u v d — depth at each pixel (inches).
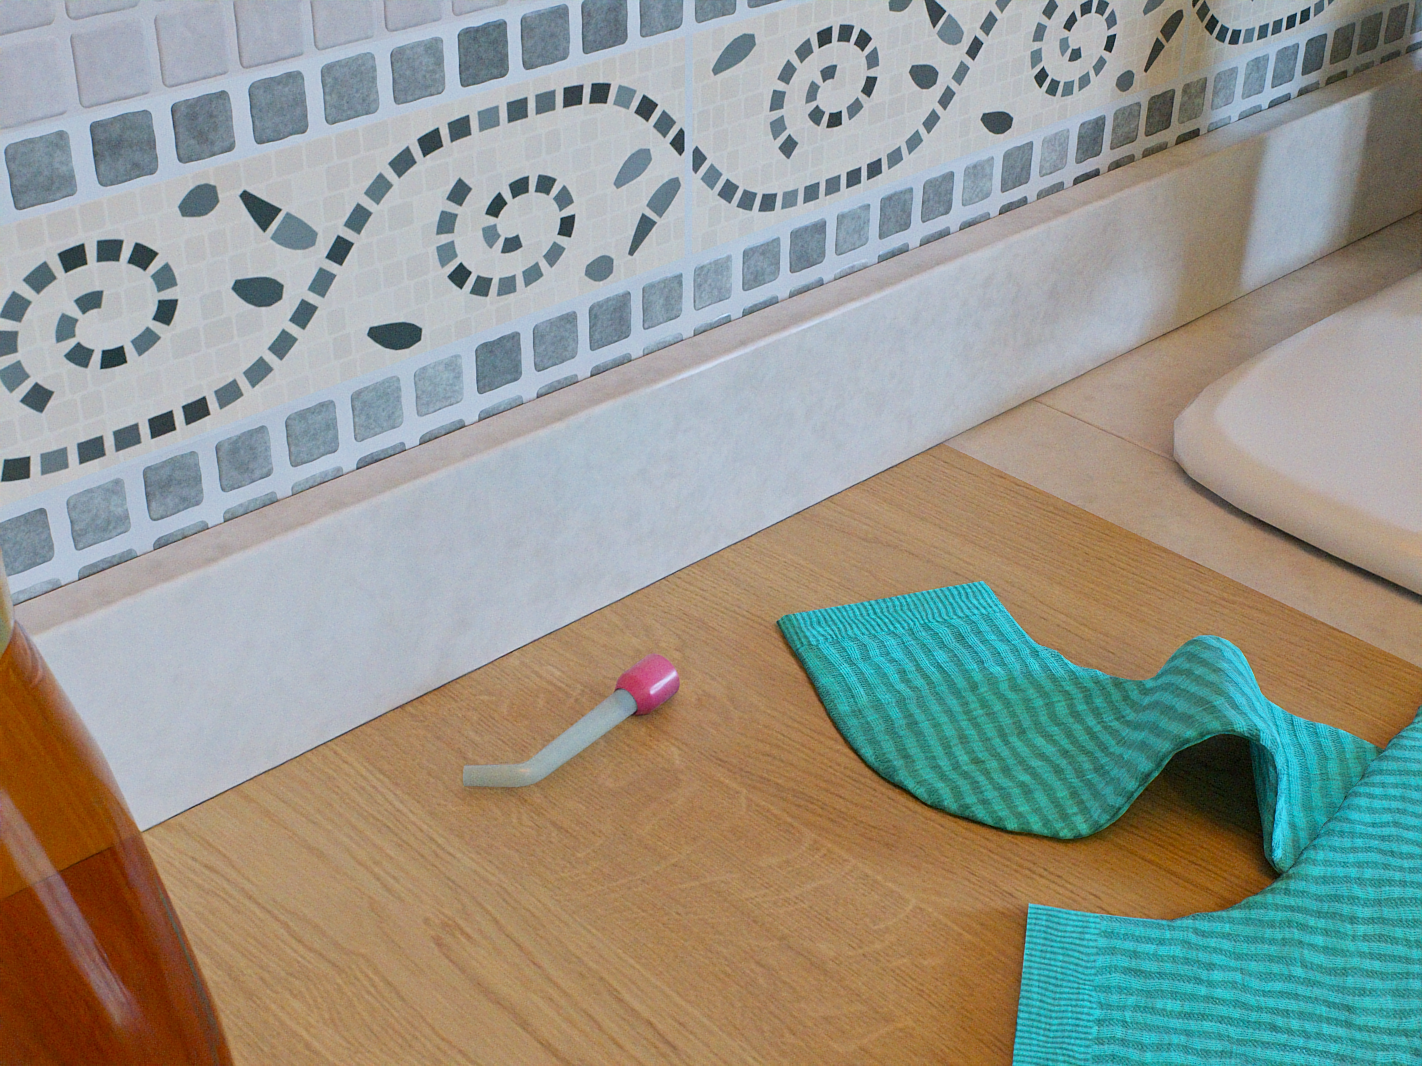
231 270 20.11
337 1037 18.72
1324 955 19.57
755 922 20.11
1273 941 19.73
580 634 24.36
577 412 23.34
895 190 26.80
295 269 20.63
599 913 20.19
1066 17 27.93
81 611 19.71
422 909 20.20
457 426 23.00
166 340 19.90
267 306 20.57
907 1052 18.66
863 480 27.59
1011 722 22.71
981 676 23.46
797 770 22.18
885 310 26.46
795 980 19.43
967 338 27.98
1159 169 30.07
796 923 20.11
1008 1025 18.96
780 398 25.66
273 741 21.92
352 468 22.17
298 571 21.25
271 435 21.23
